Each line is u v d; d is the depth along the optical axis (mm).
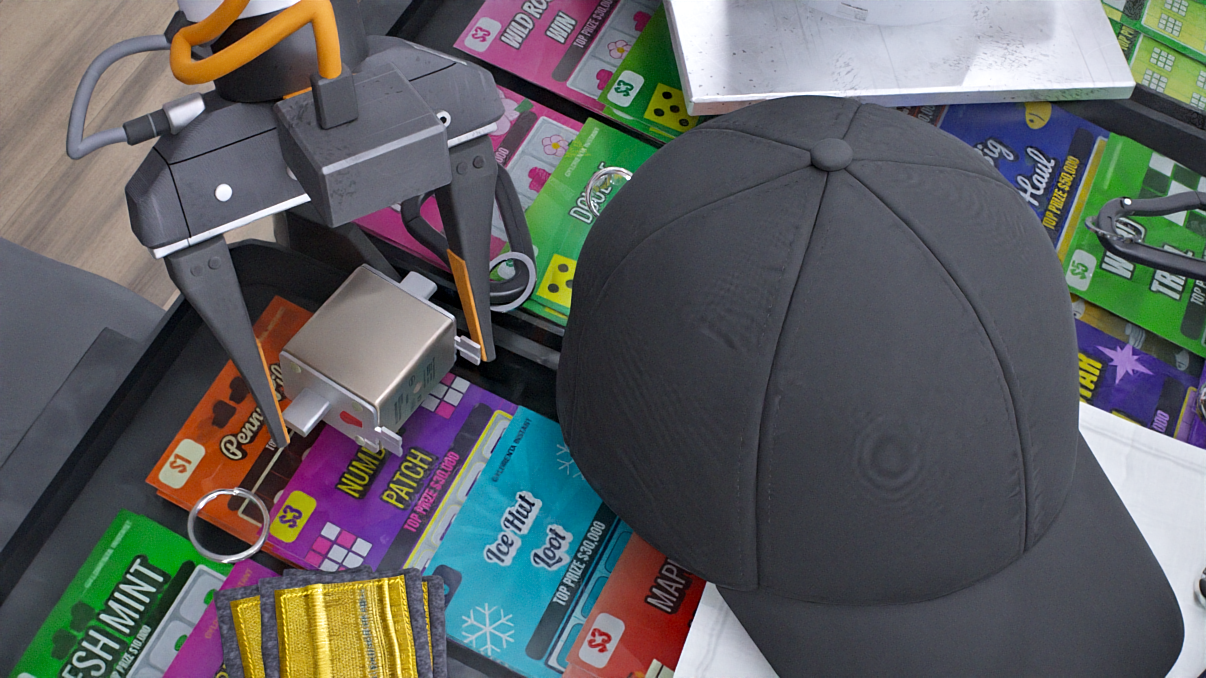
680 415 557
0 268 1893
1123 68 770
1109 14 861
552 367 704
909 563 558
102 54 562
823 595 572
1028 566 581
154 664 639
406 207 702
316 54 565
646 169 603
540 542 674
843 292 531
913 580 564
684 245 558
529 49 820
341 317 642
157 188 570
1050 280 559
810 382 530
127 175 1993
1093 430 671
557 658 649
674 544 595
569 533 678
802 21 771
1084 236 771
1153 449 668
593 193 718
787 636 585
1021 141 805
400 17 811
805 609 581
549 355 716
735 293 542
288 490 676
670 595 663
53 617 642
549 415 723
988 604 575
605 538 679
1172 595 620
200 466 685
